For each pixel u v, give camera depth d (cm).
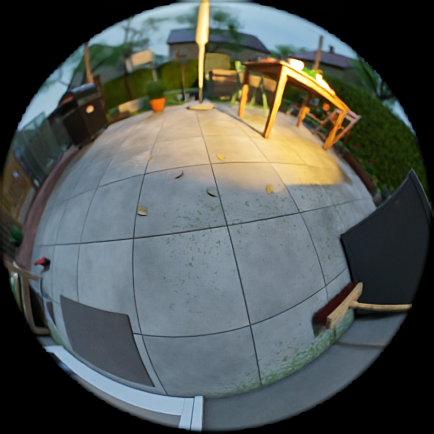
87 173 67.6
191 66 236.8
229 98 204.2
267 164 72.8
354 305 18.0
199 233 48.0
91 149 92.8
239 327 30.9
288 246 46.3
